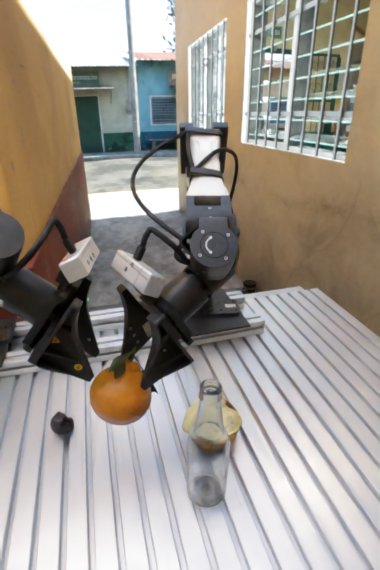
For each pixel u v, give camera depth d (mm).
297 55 1608
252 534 425
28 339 387
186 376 706
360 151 1292
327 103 4478
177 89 4022
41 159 1336
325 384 675
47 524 436
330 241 1572
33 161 1173
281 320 891
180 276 447
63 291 380
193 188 496
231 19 2251
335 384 674
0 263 321
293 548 407
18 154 964
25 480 494
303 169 1704
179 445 568
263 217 2241
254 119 2327
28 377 702
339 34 4069
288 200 1896
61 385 682
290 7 3792
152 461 527
